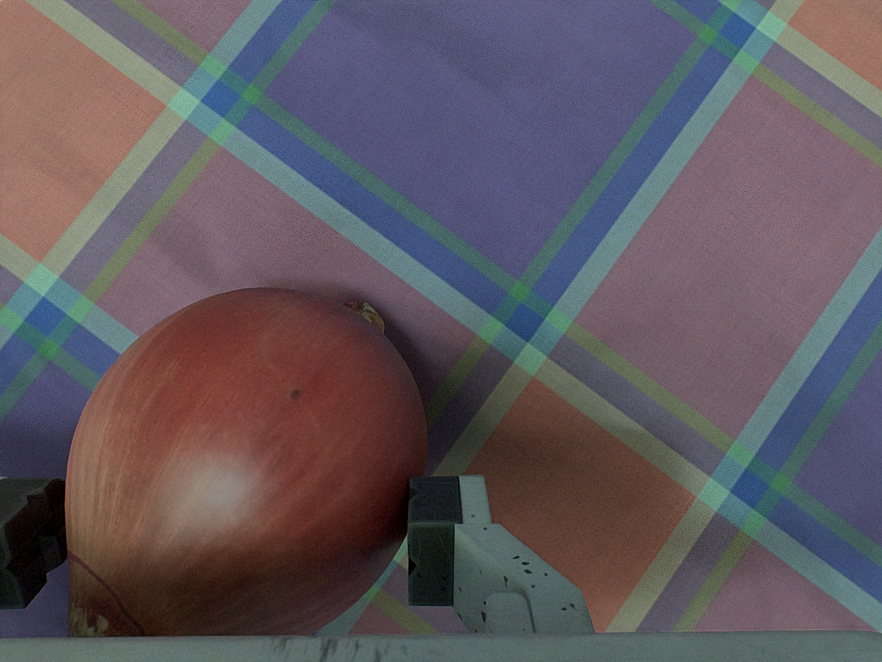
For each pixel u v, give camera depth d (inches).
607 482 6.57
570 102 6.87
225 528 3.64
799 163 6.89
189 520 3.61
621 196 6.81
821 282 6.80
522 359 6.64
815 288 6.79
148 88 6.75
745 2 7.01
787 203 6.85
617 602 6.48
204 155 6.71
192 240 6.64
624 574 6.51
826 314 6.77
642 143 6.86
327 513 3.87
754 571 6.55
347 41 6.85
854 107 6.96
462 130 6.81
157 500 3.62
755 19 7.00
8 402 6.46
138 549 3.59
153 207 6.65
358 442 4.07
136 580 3.57
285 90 6.79
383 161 6.76
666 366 6.68
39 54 6.74
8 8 6.77
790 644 2.64
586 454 6.59
